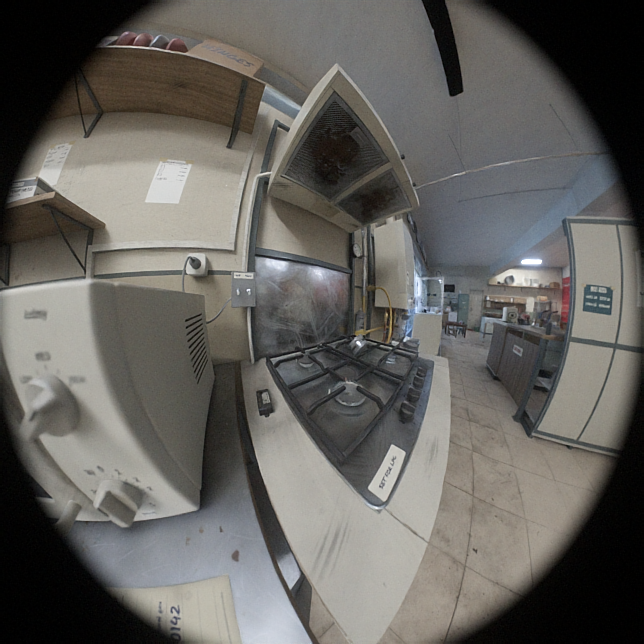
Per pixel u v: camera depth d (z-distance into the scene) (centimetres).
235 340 45.2
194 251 31.6
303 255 62.0
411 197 36.0
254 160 37.2
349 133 18.0
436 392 24.9
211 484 7.0
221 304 40.8
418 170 110.7
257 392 26.9
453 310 457.4
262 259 47.3
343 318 82.6
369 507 6.7
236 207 37.2
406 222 205.1
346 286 81.8
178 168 18.5
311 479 11.2
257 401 24.3
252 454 43.0
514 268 186.0
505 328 78.1
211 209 32.3
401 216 179.6
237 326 45.5
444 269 497.1
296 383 31.0
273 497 8.1
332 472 12.2
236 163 32.8
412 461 11.2
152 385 5.5
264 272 48.5
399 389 26.3
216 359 40.2
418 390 23.3
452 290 464.8
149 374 5.5
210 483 7.1
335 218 61.8
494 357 97.3
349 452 13.3
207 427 15.5
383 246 92.9
